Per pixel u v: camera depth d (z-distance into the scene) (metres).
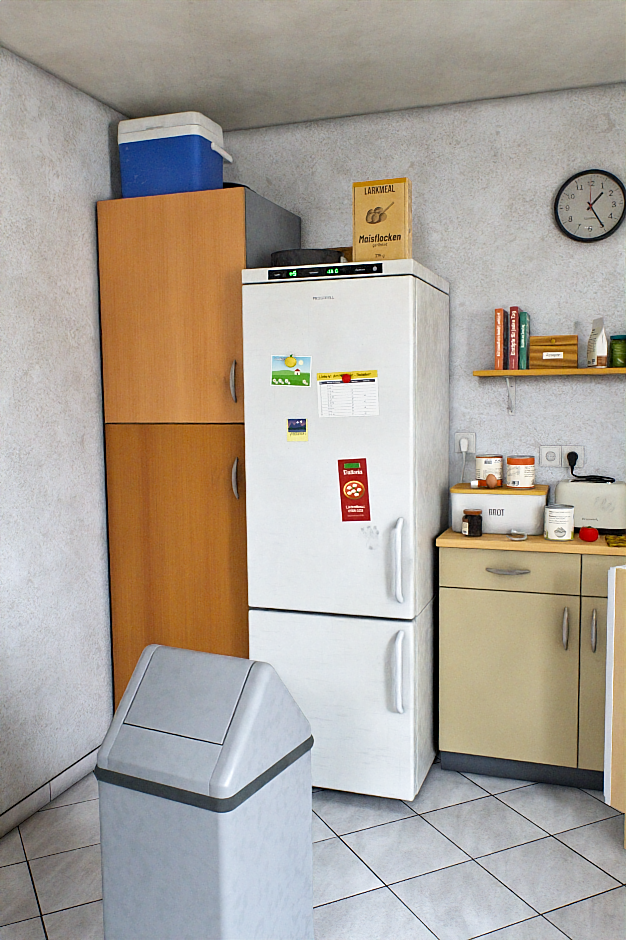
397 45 2.704
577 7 2.450
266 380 2.894
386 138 3.359
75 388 3.081
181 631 3.206
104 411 3.260
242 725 1.741
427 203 3.330
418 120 3.311
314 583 2.905
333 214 3.459
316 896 2.403
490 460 3.154
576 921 2.276
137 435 3.190
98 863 2.585
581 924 2.263
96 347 3.201
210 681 1.832
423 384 2.884
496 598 3.003
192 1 2.383
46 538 2.939
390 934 2.231
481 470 3.173
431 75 2.965
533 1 2.409
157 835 1.765
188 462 3.129
